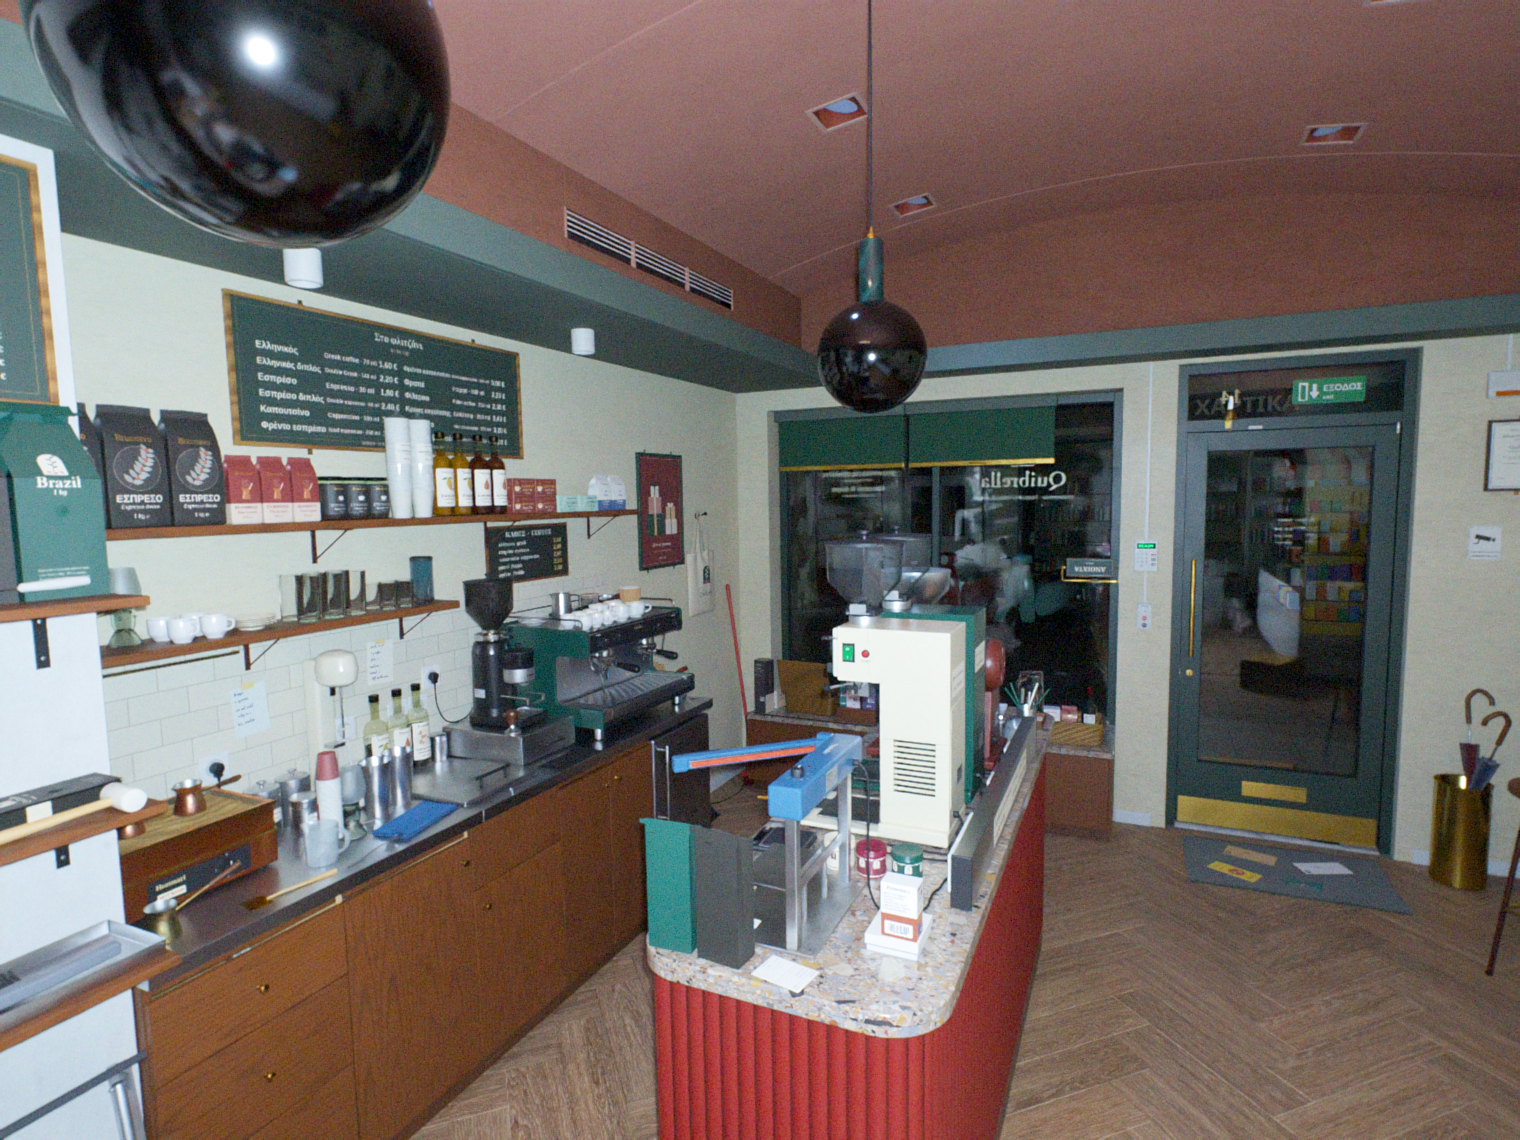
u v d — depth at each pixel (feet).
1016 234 14.312
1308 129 10.340
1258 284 12.870
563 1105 8.186
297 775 8.005
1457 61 8.456
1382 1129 7.705
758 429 17.319
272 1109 6.326
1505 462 12.172
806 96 9.145
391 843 7.477
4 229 4.794
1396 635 13.119
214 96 1.742
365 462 9.156
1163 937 11.071
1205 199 13.068
